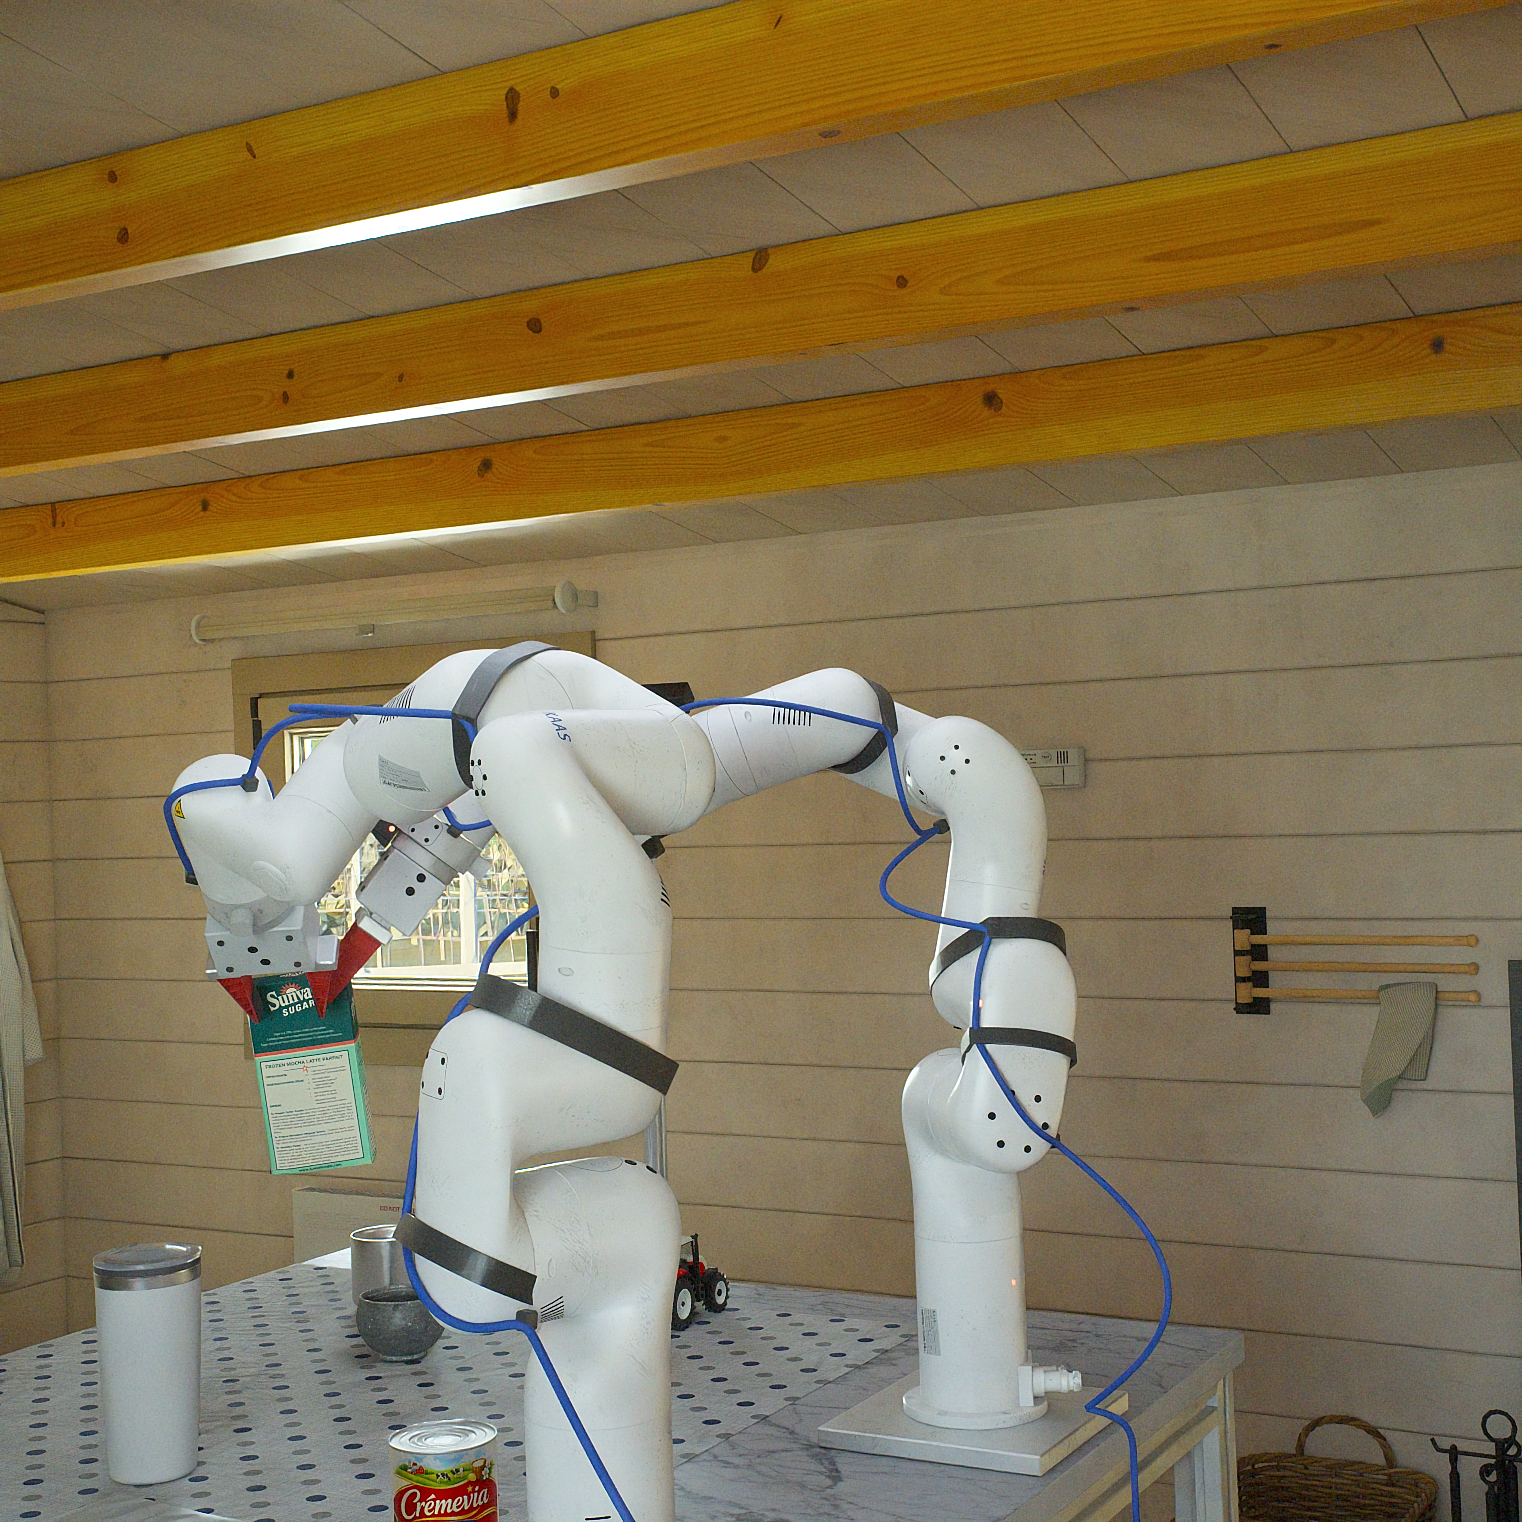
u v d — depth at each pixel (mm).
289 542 3923
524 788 1349
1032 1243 3976
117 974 5136
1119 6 1968
